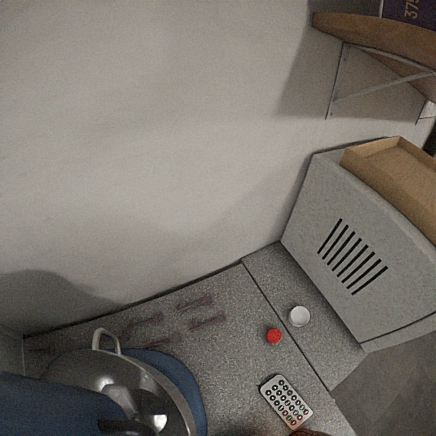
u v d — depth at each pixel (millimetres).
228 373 291
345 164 271
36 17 53
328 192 300
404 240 188
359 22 98
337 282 333
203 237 346
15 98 87
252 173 290
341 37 153
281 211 414
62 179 161
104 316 388
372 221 234
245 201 330
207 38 132
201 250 372
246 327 356
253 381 279
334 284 342
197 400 235
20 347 249
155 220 265
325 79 215
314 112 254
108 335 213
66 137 137
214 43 138
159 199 243
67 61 94
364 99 279
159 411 206
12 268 182
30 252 187
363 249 260
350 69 215
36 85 92
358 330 295
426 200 225
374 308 254
